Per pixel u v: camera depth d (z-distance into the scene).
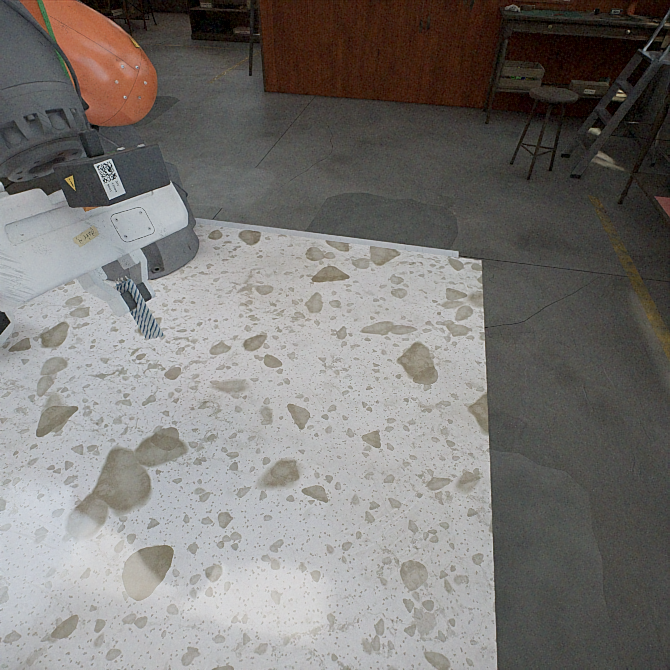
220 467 0.606
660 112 2.599
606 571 1.273
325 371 0.740
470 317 0.849
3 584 0.492
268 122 4.075
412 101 4.595
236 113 4.251
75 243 0.366
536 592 1.230
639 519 1.389
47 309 0.842
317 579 0.505
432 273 0.954
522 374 1.835
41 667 0.438
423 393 0.709
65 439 0.633
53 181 3.088
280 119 4.144
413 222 2.751
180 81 5.074
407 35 4.219
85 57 0.641
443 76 4.389
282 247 1.018
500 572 1.267
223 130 3.898
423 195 3.031
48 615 0.472
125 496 0.572
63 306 0.849
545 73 4.206
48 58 0.341
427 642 0.462
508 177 3.283
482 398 0.704
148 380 0.717
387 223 2.735
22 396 0.688
